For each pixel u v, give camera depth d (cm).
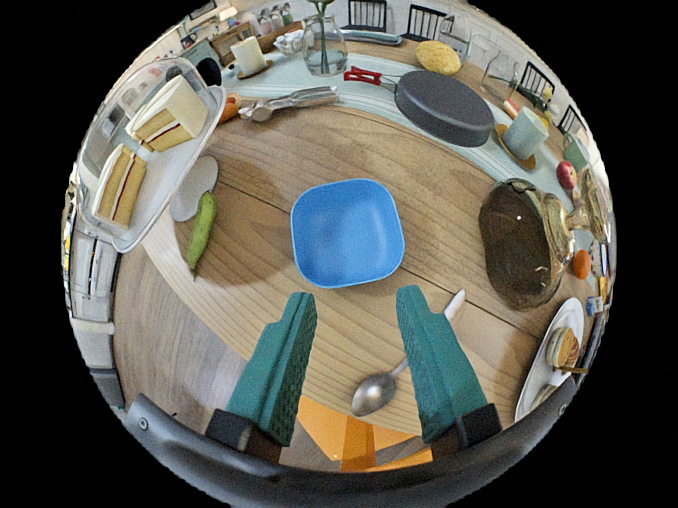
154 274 109.1
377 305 21.0
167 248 25.5
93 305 71.4
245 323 21.8
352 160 25.1
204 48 87.1
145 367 92.3
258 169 26.3
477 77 29.7
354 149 25.4
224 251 24.0
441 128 22.8
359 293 21.5
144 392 85.4
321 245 22.2
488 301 19.5
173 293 103.8
